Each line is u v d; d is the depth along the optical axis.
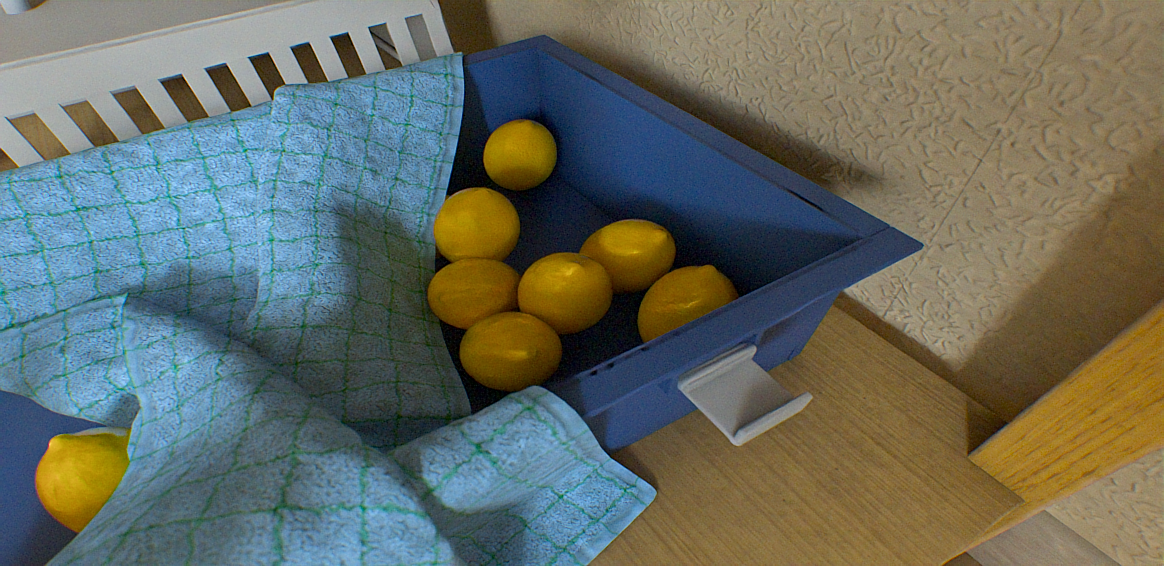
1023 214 0.333
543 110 0.522
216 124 0.407
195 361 0.301
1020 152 0.318
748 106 0.459
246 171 0.408
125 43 0.473
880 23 0.342
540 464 0.253
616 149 0.461
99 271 0.379
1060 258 0.330
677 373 0.262
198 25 0.493
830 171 0.428
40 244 0.374
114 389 0.327
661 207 0.449
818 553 0.326
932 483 0.352
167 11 0.509
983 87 0.315
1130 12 0.254
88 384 0.327
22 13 0.514
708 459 0.367
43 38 0.476
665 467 0.364
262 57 0.780
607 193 0.501
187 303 0.372
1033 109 0.302
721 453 0.370
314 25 0.532
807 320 0.365
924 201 0.379
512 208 0.418
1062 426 0.298
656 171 0.433
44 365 0.337
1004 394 0.407
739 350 0.294
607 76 0.448
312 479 0.213
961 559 0.498
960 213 0.364
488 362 0.343
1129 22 0.255
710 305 0.352
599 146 0.478
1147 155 0.274
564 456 0.266
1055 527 0.422
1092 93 0.279
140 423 0.302
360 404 0.310
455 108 0.460
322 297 0.351
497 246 0.416
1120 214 0.295
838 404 0.392
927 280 0.409
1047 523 0.425
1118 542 0.396
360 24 0.549
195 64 0.500
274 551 0.196
